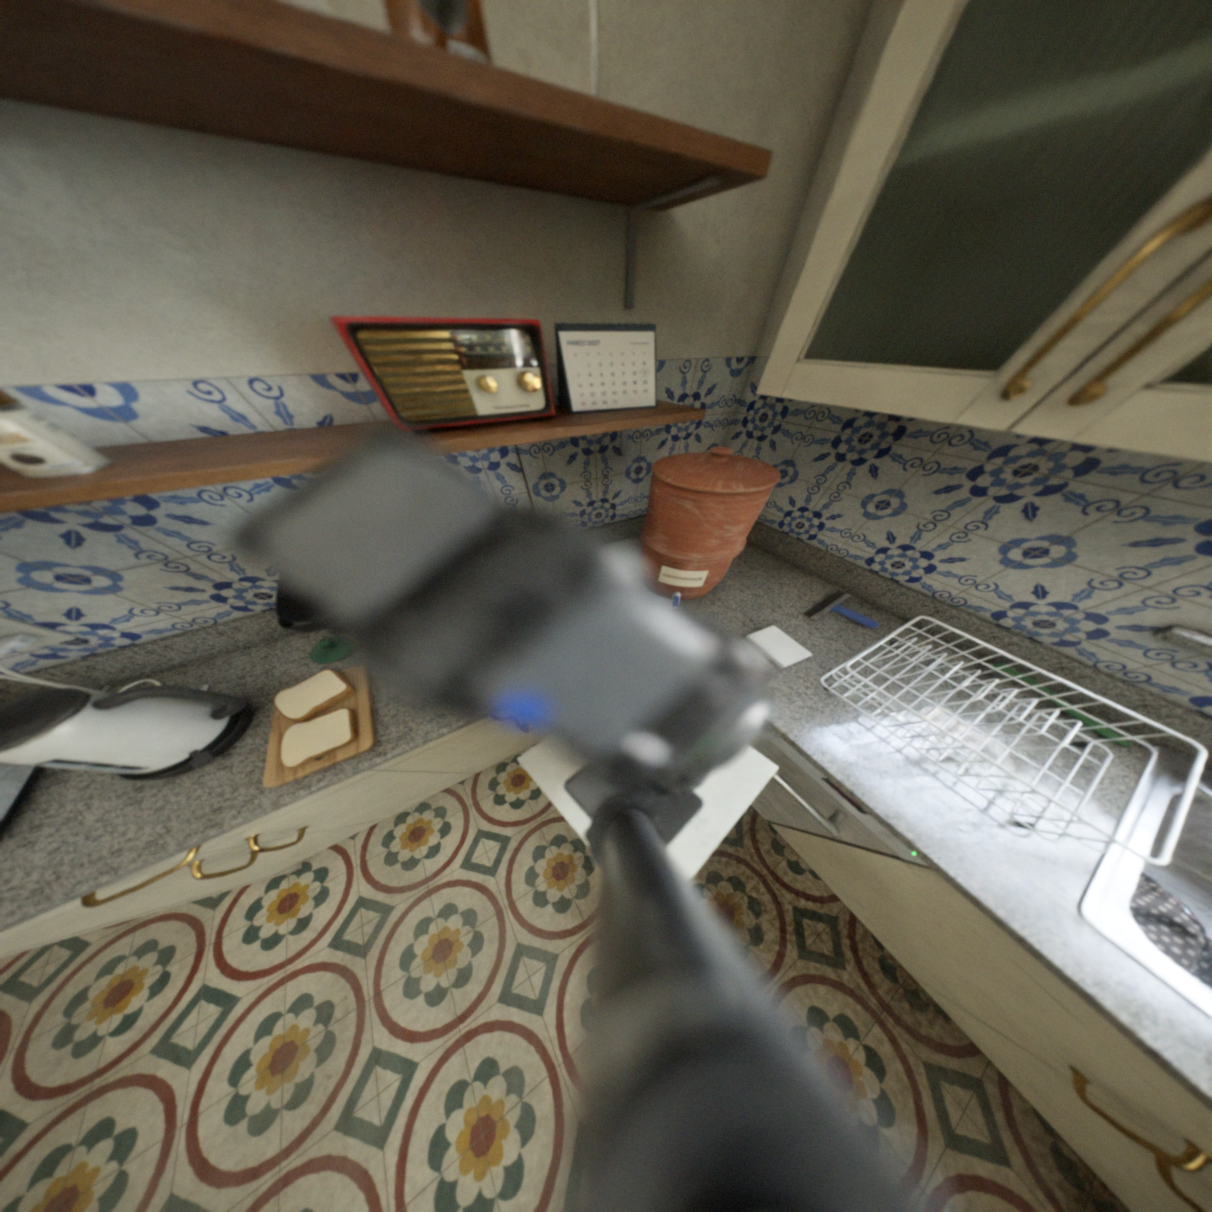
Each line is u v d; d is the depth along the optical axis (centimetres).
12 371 34.3
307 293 39.4
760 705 11.6
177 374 39.6
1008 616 65.8
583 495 87.8
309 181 33.8
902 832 46.9
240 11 19.3
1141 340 24.6
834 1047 77.6
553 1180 65.4
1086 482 49.3
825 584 92.3
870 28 43.4
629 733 7.3
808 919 94.4
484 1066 75.4
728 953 7.2
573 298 52.2
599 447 77.7
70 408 37.9
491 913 95.1
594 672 6.5
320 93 24.2
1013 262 43.4
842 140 50.3
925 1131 69.6
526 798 118.3
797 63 43.4
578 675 6.4
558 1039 78.3
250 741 56.7
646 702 7.1
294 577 6.5
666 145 31.8
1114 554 50.9
